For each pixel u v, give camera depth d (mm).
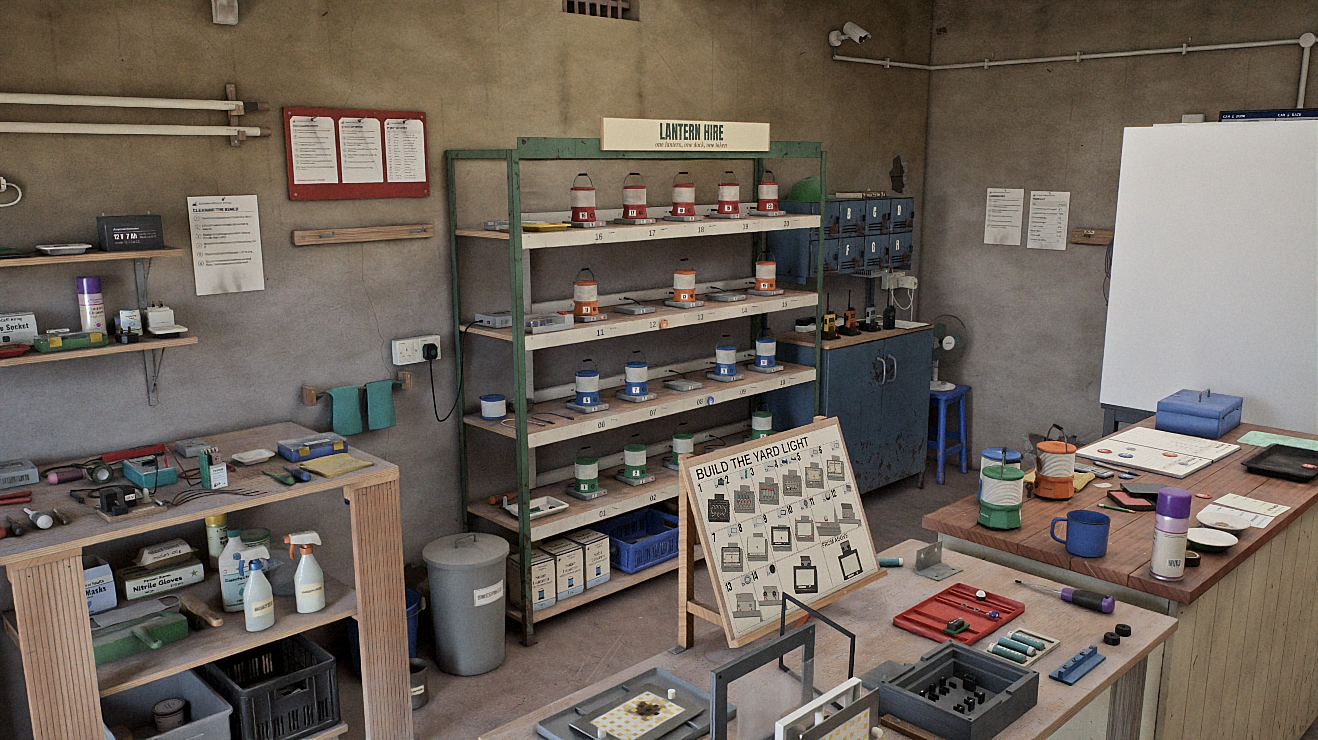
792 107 4918
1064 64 5143
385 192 3488
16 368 2814
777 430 5028
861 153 5355
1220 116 4373
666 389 4280
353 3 3326
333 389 3414
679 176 4462
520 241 3437
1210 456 2849
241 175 3160
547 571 3799
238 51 3098
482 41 3679
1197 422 3084
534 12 3815
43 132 2741
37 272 2815
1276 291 3187
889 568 2204
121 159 2918
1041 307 5416
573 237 3591
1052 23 5155
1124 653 1823
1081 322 5272
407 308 3630
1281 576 2558
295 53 3218
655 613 4007
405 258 3595
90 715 2405
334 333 3451
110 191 2911
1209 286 3324
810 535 1910
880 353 5023
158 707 2964
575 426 3728
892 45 5405
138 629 2626
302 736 2925
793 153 4366
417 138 3539
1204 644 2191
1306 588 2762
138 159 2949
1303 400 3177
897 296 5794
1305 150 3075
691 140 3920
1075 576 2173
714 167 4607
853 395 4915
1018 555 2241
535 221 3706
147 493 2540
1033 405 5530
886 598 2053
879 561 2208
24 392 2837
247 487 2693
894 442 5233
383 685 2957
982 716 1521
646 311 4024
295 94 3238
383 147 3459
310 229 3339
